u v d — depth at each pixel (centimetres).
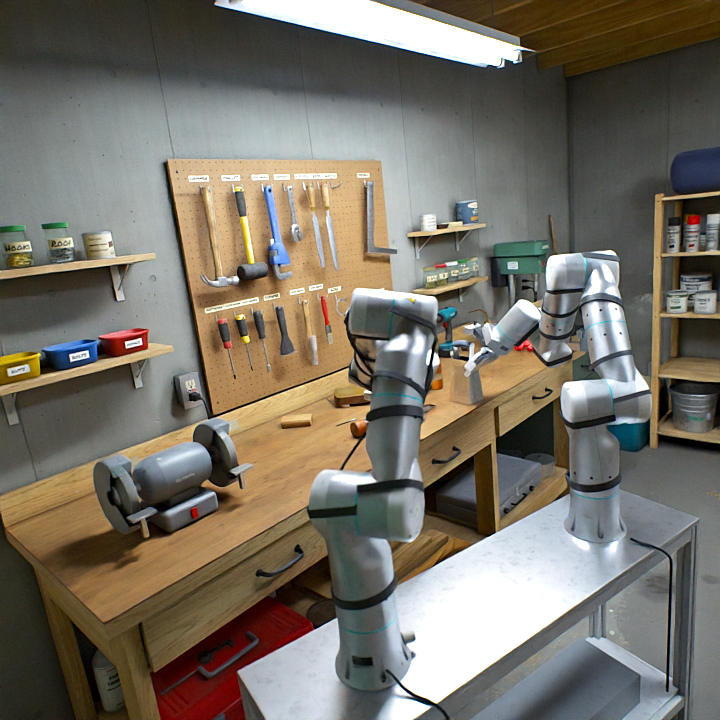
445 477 296.8
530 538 153.3
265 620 168.2
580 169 391.6
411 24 159.2
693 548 154.8
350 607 106.8
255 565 139.9
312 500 104.9
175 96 179.0
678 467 331.5
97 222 164.9
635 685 161.2
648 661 197.1
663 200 321.5
